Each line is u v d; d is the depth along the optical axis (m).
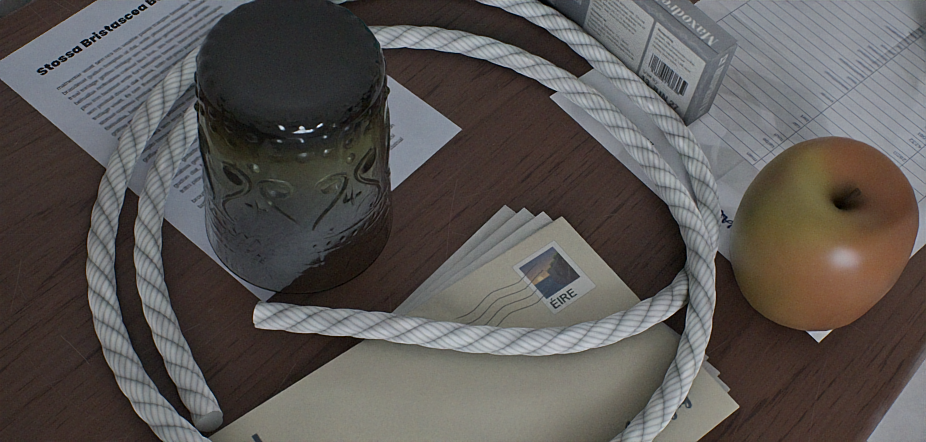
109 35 0.507
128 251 0.444
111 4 0.518
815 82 0.541
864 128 0.527
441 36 0.516
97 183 0.461
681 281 0.450
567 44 0.537
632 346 0.436
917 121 0.533
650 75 0.512
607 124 0.502
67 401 0.405
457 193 0.479
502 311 0.439
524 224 0.469
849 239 0.407
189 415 0.407
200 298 0.436
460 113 0.504
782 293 0.428
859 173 0.428
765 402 0.437
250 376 0.419
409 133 0.494
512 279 0.448
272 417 0.403
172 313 0.421
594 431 0.414
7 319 0.421
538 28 0.541
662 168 0.484
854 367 0.451
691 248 0.452
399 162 0.484
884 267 0.412
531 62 0.513
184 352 0.410
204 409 0.392
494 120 0.504
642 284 0.463
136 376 0.401
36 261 0.437
